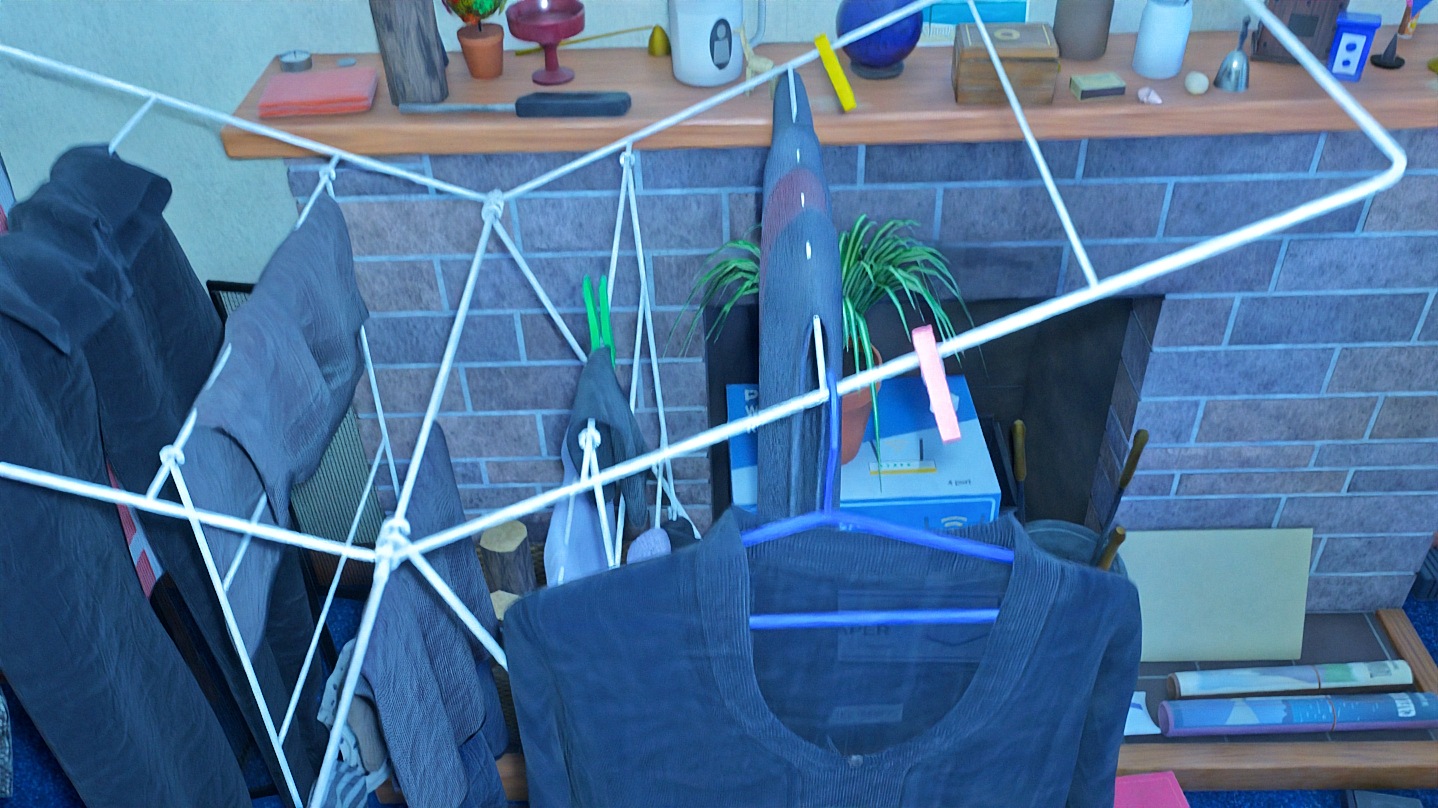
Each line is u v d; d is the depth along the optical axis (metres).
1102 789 0.928
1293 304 1.635
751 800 0.934
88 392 1.015
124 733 1.047
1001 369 2.120
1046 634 0.832
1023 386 2.142
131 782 1.070
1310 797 1.802
